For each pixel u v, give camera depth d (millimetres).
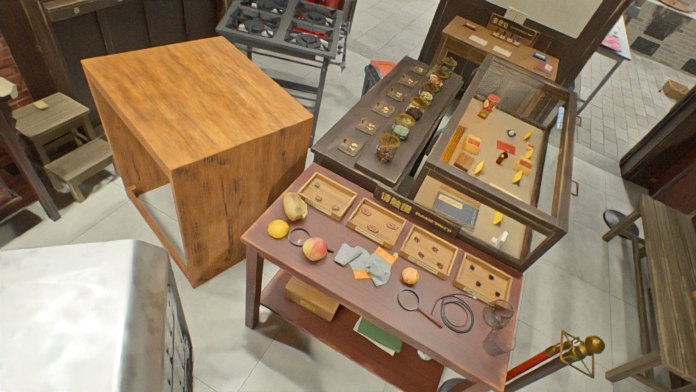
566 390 2050
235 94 1661
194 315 1857
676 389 2006
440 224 1494
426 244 1463
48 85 2060
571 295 2510
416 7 5483
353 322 1796
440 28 3565
